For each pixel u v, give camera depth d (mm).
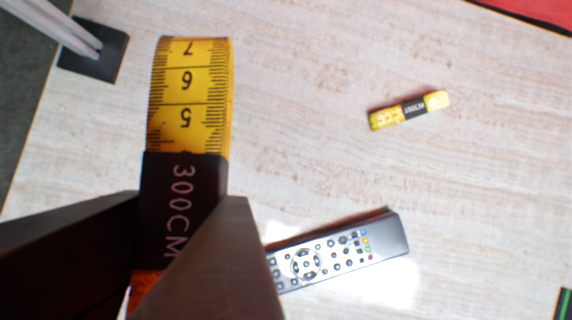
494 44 411
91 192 365
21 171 359
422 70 402
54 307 55
